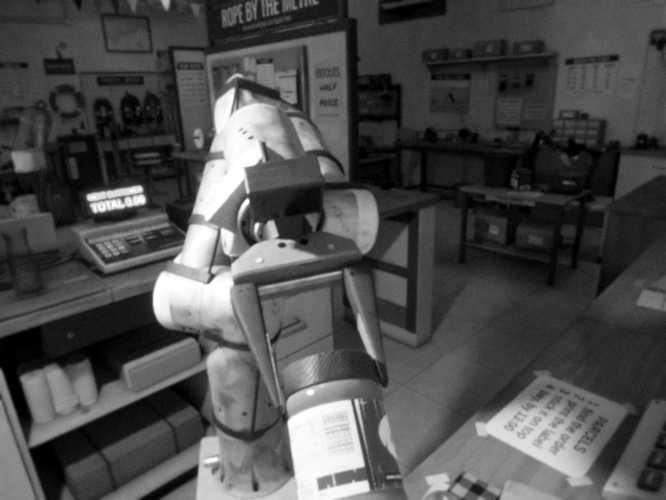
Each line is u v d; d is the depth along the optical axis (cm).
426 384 242.6
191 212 183.6
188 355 172.3
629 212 224.4
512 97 567.4
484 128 607.3
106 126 862.9
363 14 699.2
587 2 483.6
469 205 609.3
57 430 141.1
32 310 127.3
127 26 850.9
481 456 73.5
